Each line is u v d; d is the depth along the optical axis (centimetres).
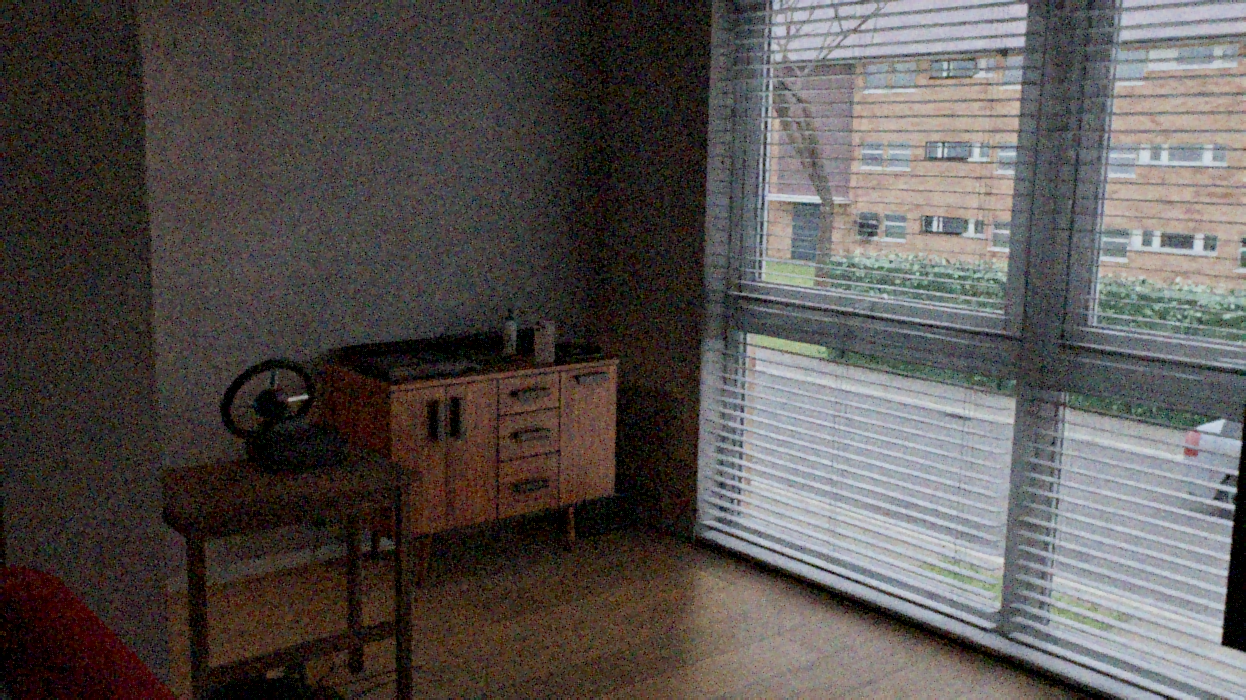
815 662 344.2
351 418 393.3
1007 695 326.3
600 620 371.2
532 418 407.1
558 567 417.0
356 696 317.5
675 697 320.4
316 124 393.2
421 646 349.6
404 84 411.2
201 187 372.5
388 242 415.6
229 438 389.4
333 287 404.9
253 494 282.3
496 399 396.7
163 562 257.2
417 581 395.3
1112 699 321.3
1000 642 353.2
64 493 242.5
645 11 441.6
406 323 424.4
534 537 448.4
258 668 283.9
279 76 383.2
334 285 405.1
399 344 412.3
